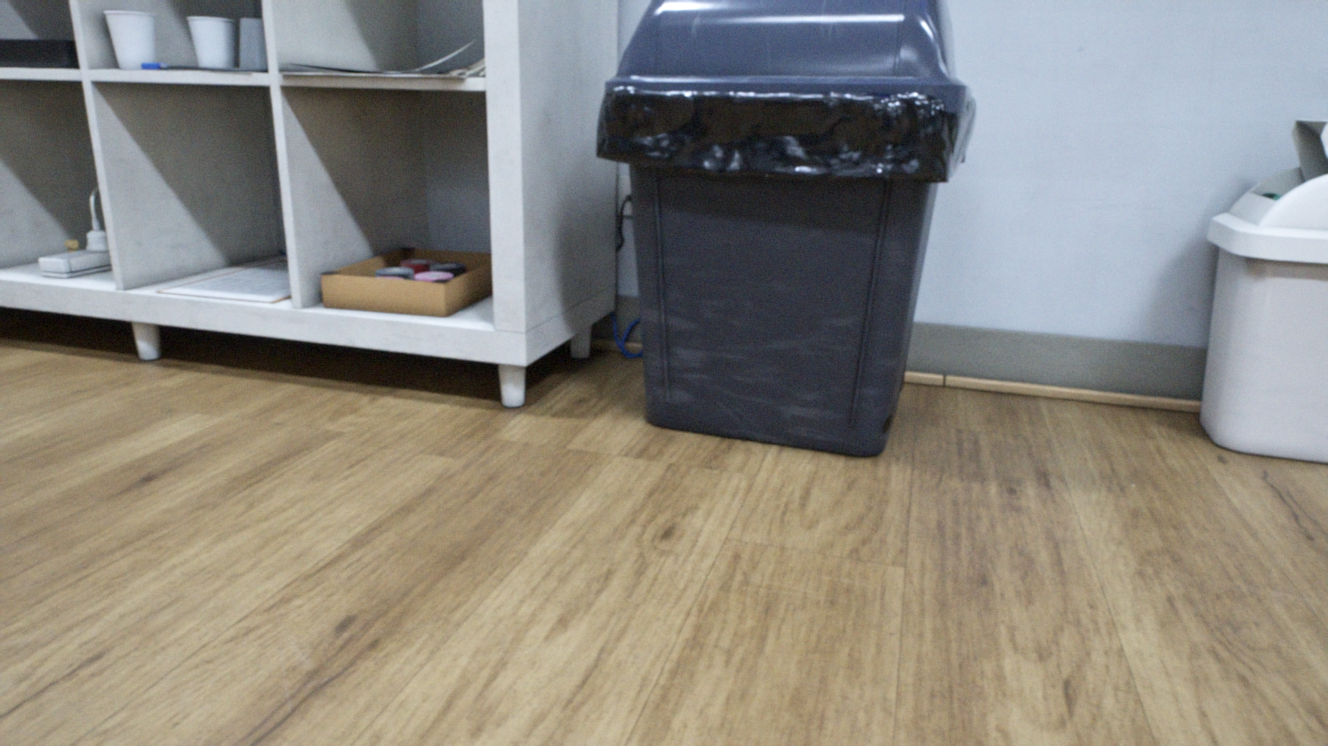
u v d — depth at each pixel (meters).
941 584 0.887
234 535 0.947
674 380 1.250
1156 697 0.725
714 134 1.093
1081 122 1.365
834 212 1.096
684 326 1.217
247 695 0.699
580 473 1.126
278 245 1.819
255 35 1.427
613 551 0.935
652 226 1.184
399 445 1.199
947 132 1.009
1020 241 1.437
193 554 0.907
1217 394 1.271
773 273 1.149
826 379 1.173
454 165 1.685
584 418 1.318
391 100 1.552
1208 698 0.725
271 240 1.797
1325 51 1.253
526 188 1.230
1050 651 0.783
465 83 1.202
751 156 1.084
